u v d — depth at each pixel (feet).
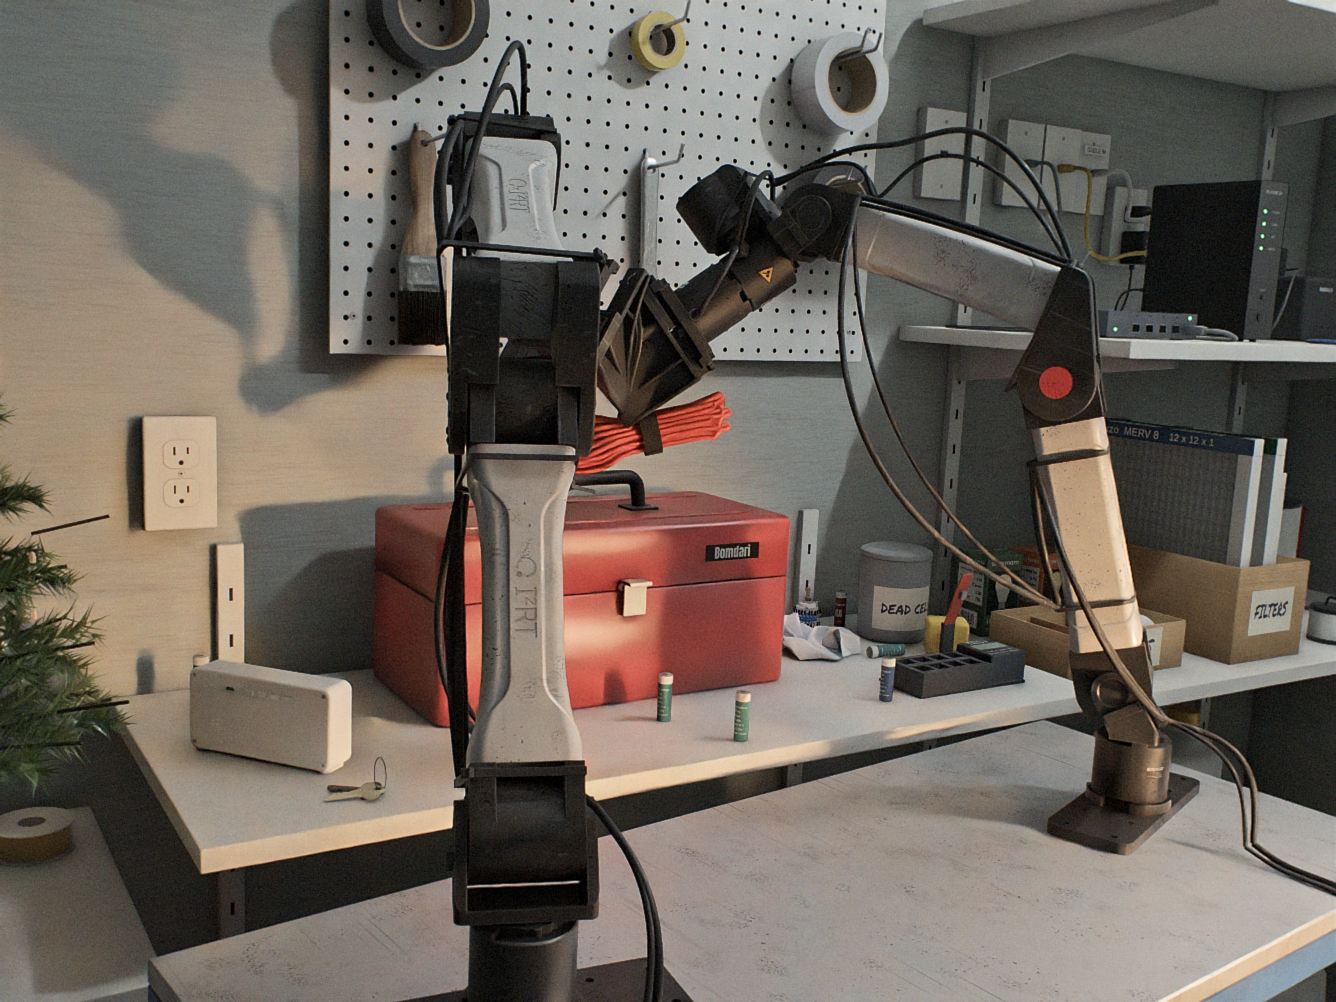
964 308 6.109
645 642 4.578
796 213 3.763
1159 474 6.064
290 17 4.388
